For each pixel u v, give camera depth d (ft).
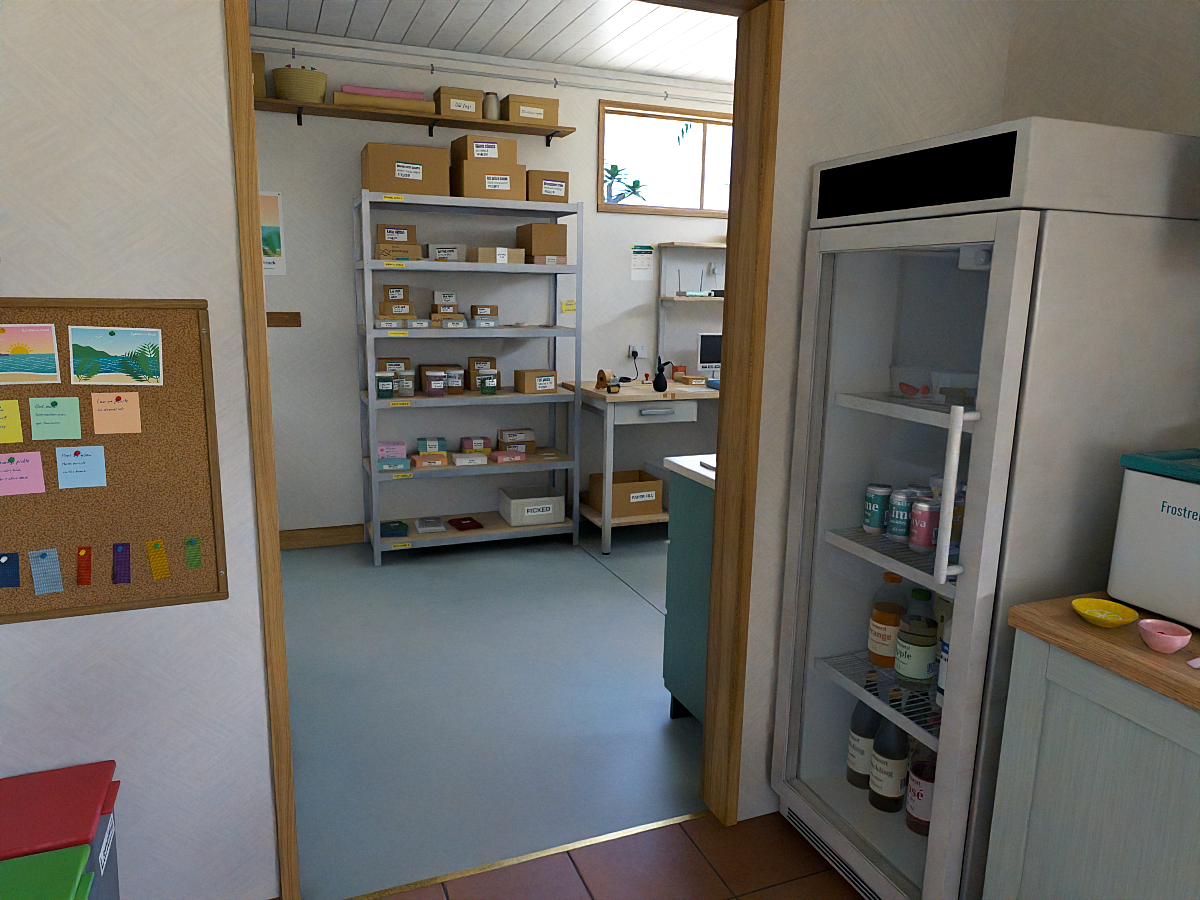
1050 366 4.889
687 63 14.823
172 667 5.359
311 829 7.204
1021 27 6.797
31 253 4.657
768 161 6.238
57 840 4.481
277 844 5.848
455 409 15.543
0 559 4.848
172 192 4.858
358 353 14.587
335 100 13.202
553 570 13.969
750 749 7.310
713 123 16.600
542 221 15.488
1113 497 5.319
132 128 4.725
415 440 15.370
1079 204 4.733
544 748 8.539
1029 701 4.789
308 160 13.807
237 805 5.689
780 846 7.086
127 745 5.346
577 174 15.569
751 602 7.009
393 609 12.159
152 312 4.904
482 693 9.678
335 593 12.754
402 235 13.989
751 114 6.312
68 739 5.207
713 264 16.898
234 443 5.244
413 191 13.337
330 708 9.275
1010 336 4.726
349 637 11.162
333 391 14.657
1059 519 5.168
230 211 4.990
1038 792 4.796
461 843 7.055
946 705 5.302
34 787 4.942
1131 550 4.724
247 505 5.344
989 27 6.811
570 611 12.197
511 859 6.862
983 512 4.939
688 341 17.112
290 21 12.845
